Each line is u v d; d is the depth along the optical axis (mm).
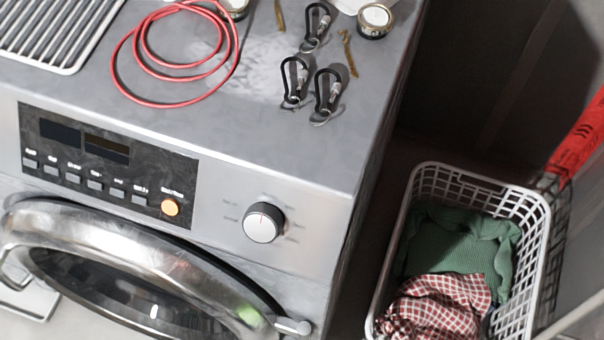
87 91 846
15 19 903
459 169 1629
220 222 861
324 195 792
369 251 1803
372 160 921
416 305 1560
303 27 910
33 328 1673
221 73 867
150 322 1345
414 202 1771
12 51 875
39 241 999
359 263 1785
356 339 1682
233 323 1026
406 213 1753
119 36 893
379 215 1858
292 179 794
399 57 888
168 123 825
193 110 836
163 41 891
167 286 964
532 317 1448
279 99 849
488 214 1869
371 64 881
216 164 815
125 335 1670
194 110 836
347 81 866
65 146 871
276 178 800
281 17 918
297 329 1077
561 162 1826
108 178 878
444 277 1621
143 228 954
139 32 897
